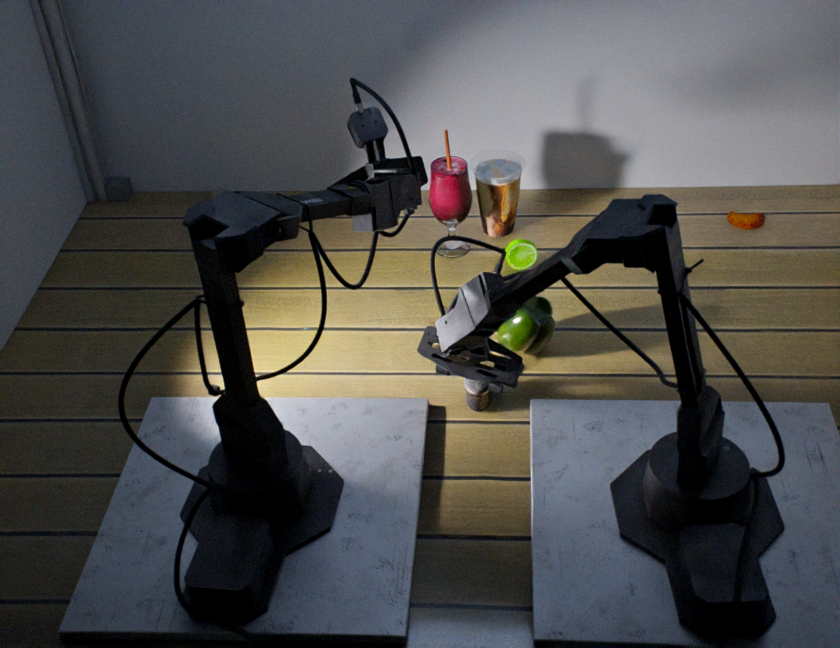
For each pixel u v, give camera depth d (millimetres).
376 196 1494
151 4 2027
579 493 1546
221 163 2211
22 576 1507
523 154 2155
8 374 1834
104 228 2162
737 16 1971
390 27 2021
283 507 1498
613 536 1485
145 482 1605
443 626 1406
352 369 1799
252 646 1399
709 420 1409
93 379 1813
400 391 1752
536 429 1648
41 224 2033
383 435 1653
